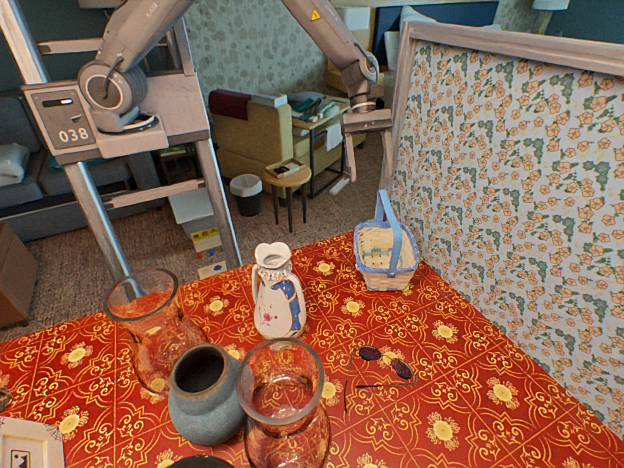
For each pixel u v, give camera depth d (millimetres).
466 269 808
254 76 3231
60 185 2143
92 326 787
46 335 768
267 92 2190
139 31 689
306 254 984
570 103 508
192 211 2235
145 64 2757
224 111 2378
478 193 712
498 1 3999
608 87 461
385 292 860
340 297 849
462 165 731
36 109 823
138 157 2253
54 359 719
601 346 566
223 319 798
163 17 684
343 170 2992
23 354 729
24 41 793
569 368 632
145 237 2320
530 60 543
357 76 800
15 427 528
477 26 4057
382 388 658
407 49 749
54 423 614
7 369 701
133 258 2144
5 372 696
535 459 558
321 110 2401
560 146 538
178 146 2463
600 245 525
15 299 1605
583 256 553
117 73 731
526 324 693
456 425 602
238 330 772
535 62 537
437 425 602
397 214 1009
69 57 2505
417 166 866
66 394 657
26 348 741
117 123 784
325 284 886
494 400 636
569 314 602
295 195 2749
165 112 945
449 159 760
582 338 593
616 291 522
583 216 536
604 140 482
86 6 2146
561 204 562
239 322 791
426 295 850
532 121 567
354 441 583
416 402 635
